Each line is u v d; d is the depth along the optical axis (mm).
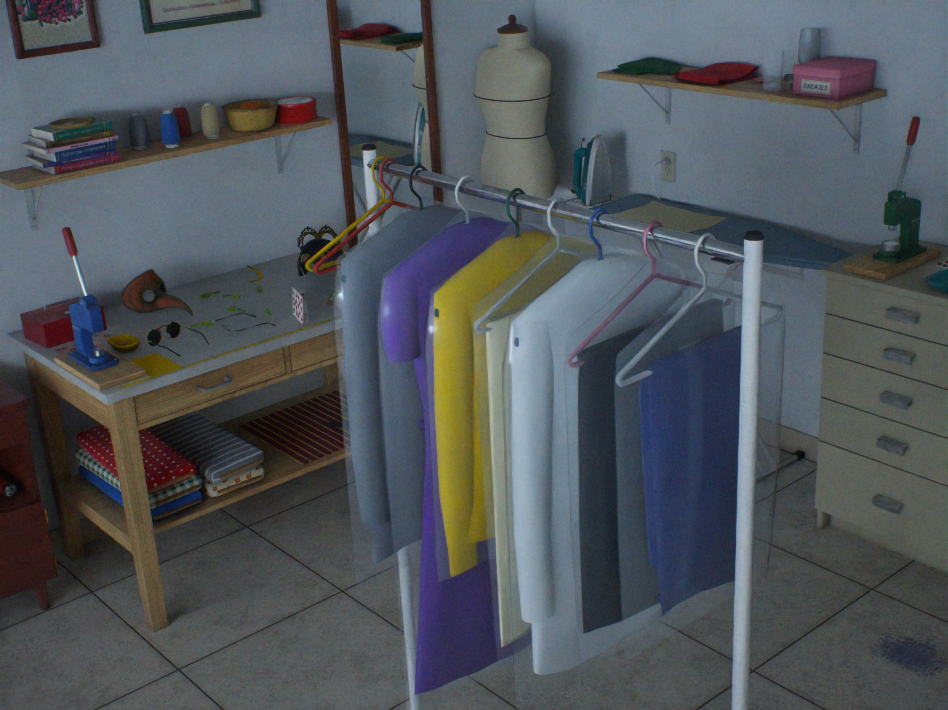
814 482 4423
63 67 3849
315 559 4120
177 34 4064
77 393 3709
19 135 3813
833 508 4034
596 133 4967
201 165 4238
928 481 3729
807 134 4216
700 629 3645
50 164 3722
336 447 4199
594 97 4920
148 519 3662
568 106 5044
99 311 3527
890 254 3754
